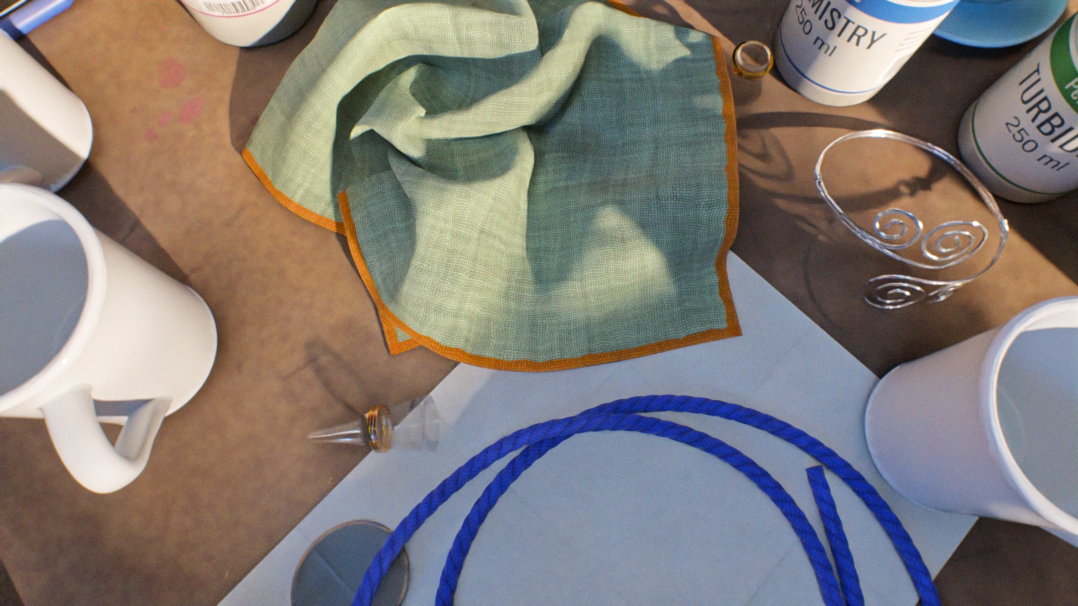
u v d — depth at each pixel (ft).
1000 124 1.009
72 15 1.145
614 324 1.017
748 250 1.065
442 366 1.003
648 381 1.003
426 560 0.929
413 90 1.068
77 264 0.888
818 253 1.067
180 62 1.127
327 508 0.944
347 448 0.968
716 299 1.035
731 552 0.942
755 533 0.950
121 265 0.756
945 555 0.949
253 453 0.963
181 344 0.878
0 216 0.752
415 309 0.968
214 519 0.938
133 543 0.927
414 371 1.000
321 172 1.050
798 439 0.963
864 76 1.038
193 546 0.928
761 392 1.003
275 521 0.940
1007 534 0.961
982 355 0.715
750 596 0.928
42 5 1.115
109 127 1.092
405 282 0.954
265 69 1.127
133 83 1.114
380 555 0.888
